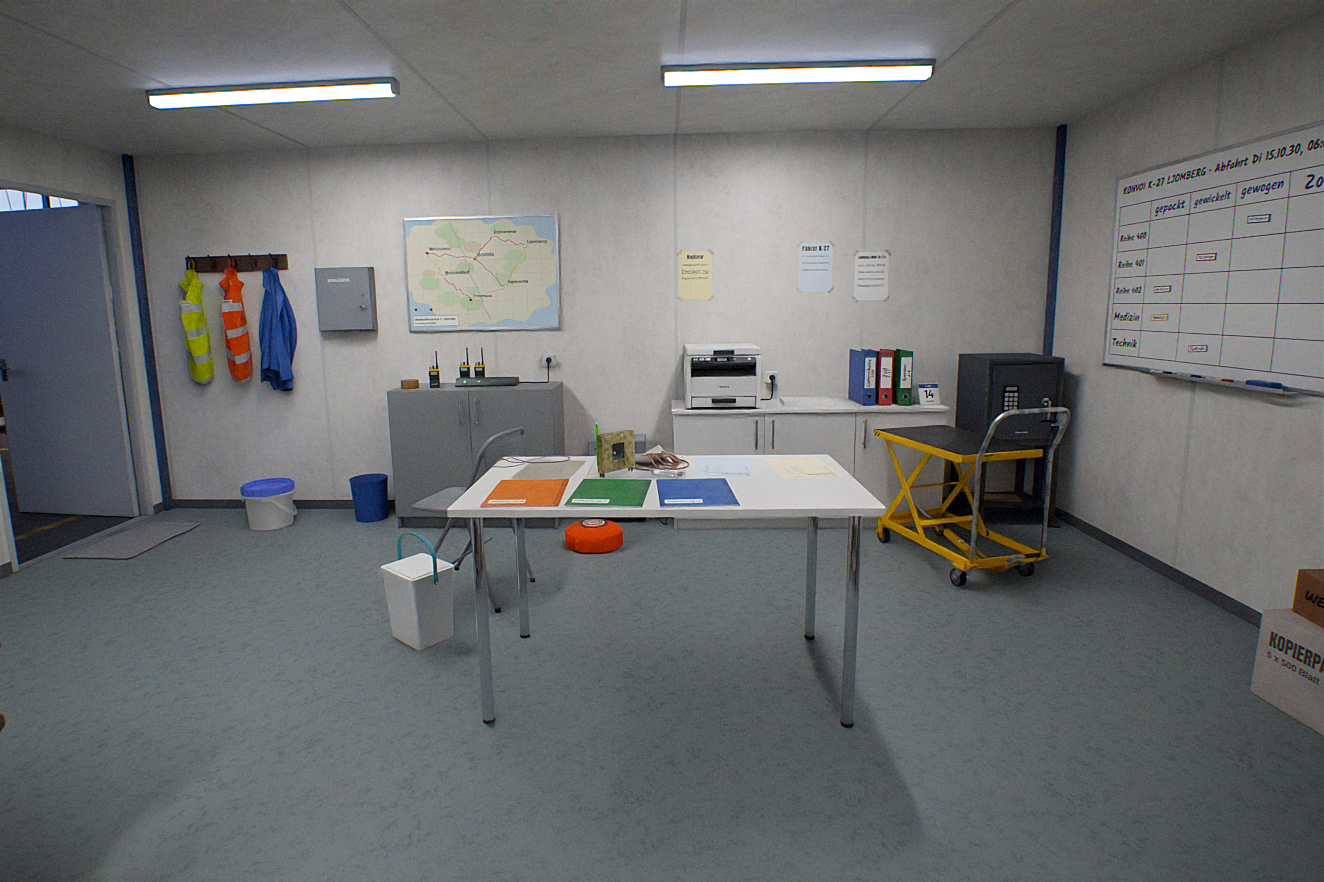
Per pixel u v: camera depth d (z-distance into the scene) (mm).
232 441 4544
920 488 3930
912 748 2005
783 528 4035
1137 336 3364
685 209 4183
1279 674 2116
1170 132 3123
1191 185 2986
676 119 3783
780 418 3904
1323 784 1753
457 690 2363
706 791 1845
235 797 1832
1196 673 2354
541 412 3979
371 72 2922
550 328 4314
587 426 4418
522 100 3384
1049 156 4039
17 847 1623
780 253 4198
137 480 4431
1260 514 2659
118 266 4206
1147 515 3321
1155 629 2684
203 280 4384
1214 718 2091
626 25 2496
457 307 4323
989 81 3173
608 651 2625
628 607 3012
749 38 2637
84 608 3038
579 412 4406
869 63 2891
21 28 2309
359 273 4245
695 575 3359
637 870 1583
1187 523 3056
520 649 2649
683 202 4178
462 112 3565
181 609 3027
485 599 2111
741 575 3348
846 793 1824
